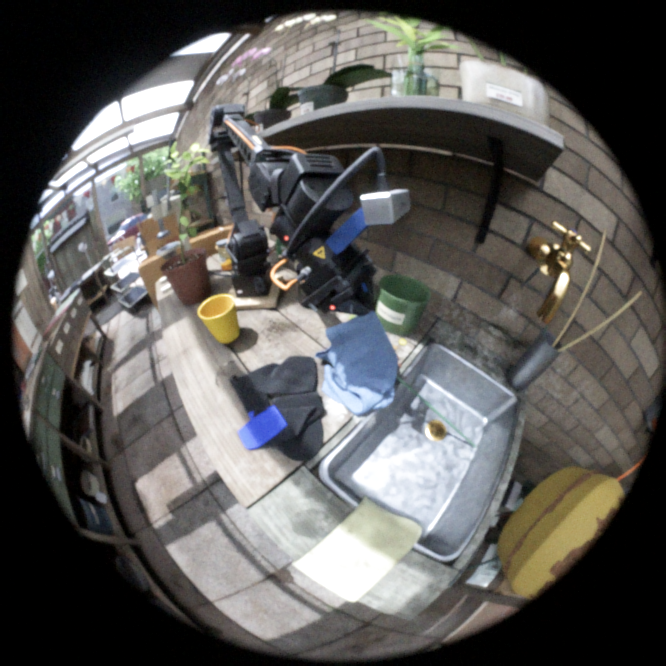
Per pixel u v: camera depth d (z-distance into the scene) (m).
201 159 0.301
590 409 0.230
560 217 0.181
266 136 0.279
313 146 0.452
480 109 0.072
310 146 0.450
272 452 0.261
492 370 0.394
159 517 0.478
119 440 0.715
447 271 0.473
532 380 0.310
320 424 0.300
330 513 0.202
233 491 0.206
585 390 0.248
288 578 0.435
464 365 0.413
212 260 0.753
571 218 0.159
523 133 0.062
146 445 0.787
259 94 0.394
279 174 0.157
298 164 0.133
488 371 0.392
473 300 0.451
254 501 0.203
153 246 0.861
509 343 0.418
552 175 0.139
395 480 0.327
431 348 0.454
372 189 0.478
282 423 0.281
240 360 0.396
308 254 0.216
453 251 0.427
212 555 0.433
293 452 0.262
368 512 0.200
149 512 0.466
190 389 0.318
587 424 0.238
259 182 0.188
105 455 0.566
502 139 0.105
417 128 0.189
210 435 0.263
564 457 0.320
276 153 0.191
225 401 0.313
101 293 1.677
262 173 0.173
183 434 0.927
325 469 0.249
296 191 0.153
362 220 0.175
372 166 0.427
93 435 0.528
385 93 0.238
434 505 0.279
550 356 0.255
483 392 0.398
